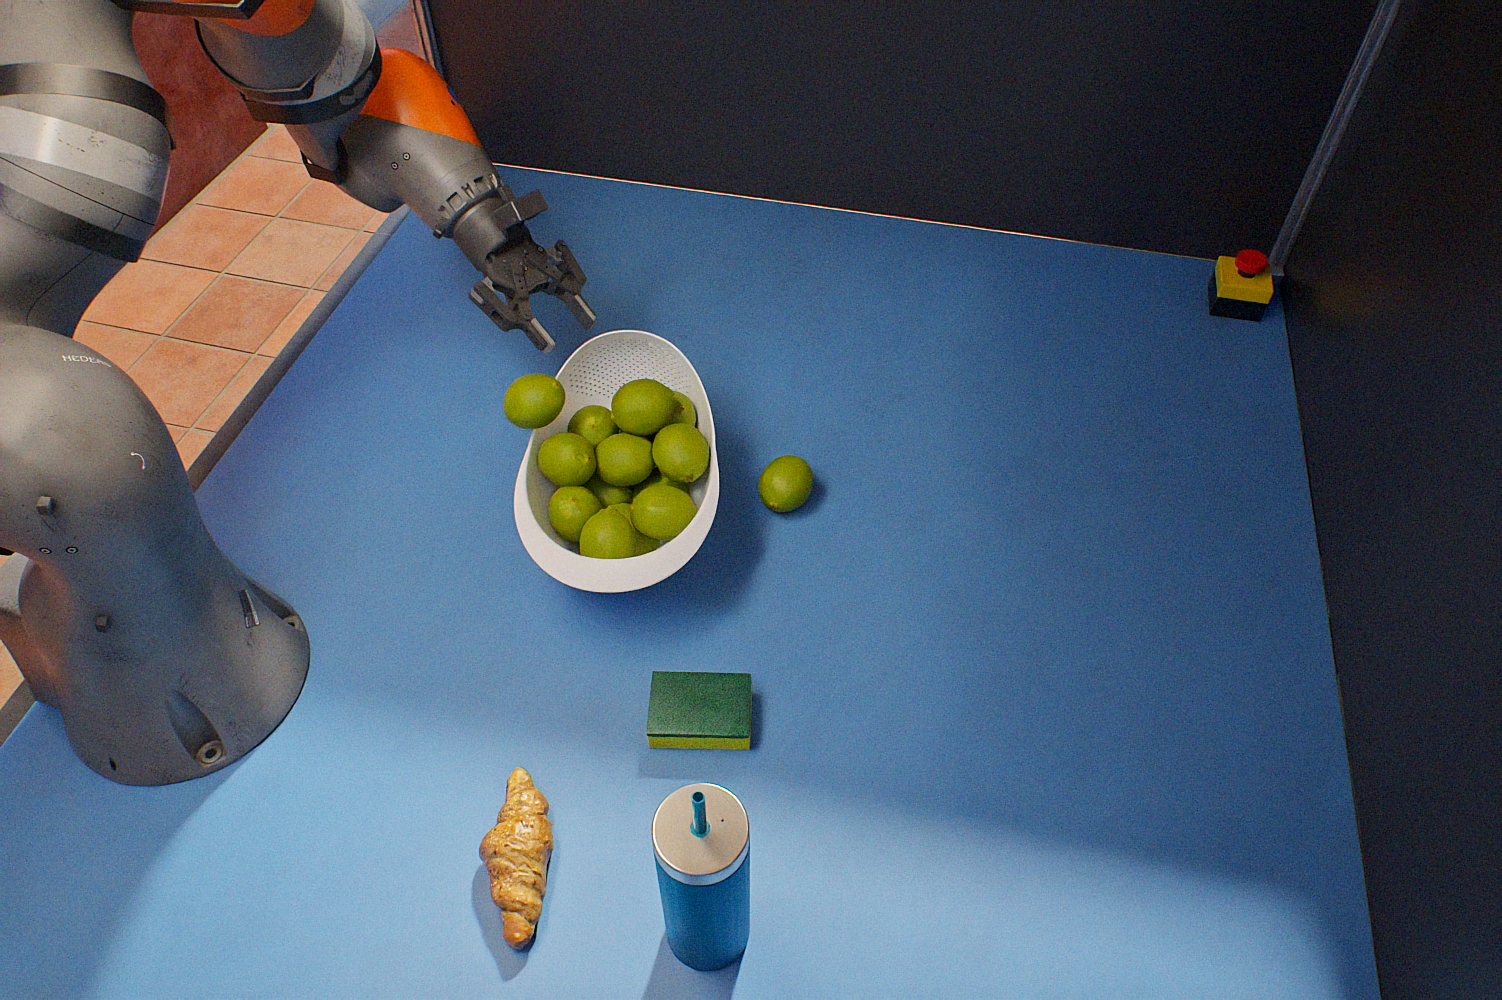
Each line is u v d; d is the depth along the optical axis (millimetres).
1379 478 1095
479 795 1026
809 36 1477
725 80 1554
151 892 964
